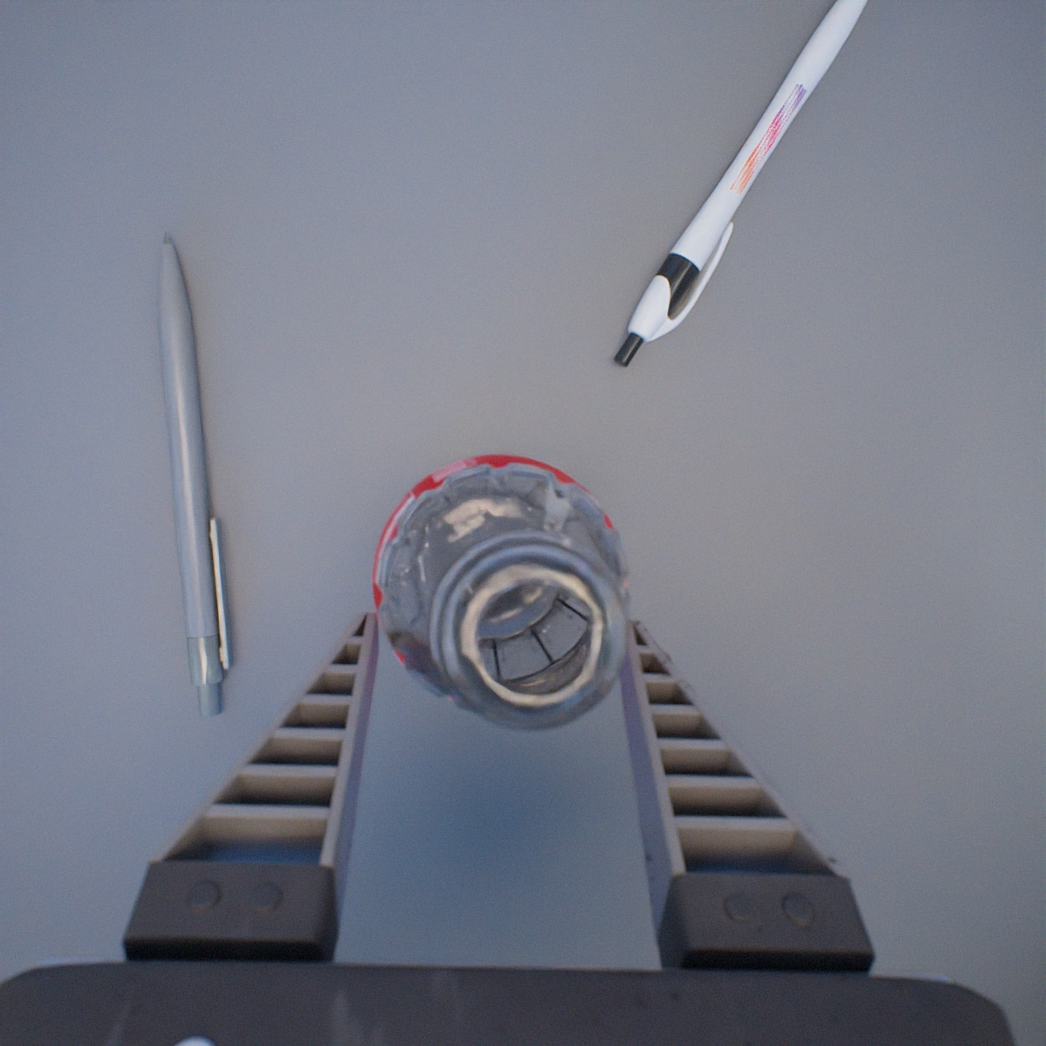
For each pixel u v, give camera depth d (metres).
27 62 0.277
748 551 0.289
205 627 0.273
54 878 0.280
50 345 0.278
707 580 0.288
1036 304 0.292
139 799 0.281
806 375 0.289
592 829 0.288
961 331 0.291
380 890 0.285
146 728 0.281
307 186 0.281
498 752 0.286
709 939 0.133
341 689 0.180
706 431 0.288
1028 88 0.291
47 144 0.277
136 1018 0.114
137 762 0.281
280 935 0.130
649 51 0.285
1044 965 0.295
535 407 0.285
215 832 0.149
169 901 0.133
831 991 0.121
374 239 0.282
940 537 0.291
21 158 0.277
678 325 0.287
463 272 0.284
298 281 0.281
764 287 0.288
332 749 0.164
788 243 0.288
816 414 0.289
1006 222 0.291
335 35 0.281
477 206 0.283
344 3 0.281
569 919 0.288
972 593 0.292
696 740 0.166
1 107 0.277
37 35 0.277
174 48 0.279
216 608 0.276
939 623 0.292
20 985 0.118
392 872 0.285
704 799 0.159
